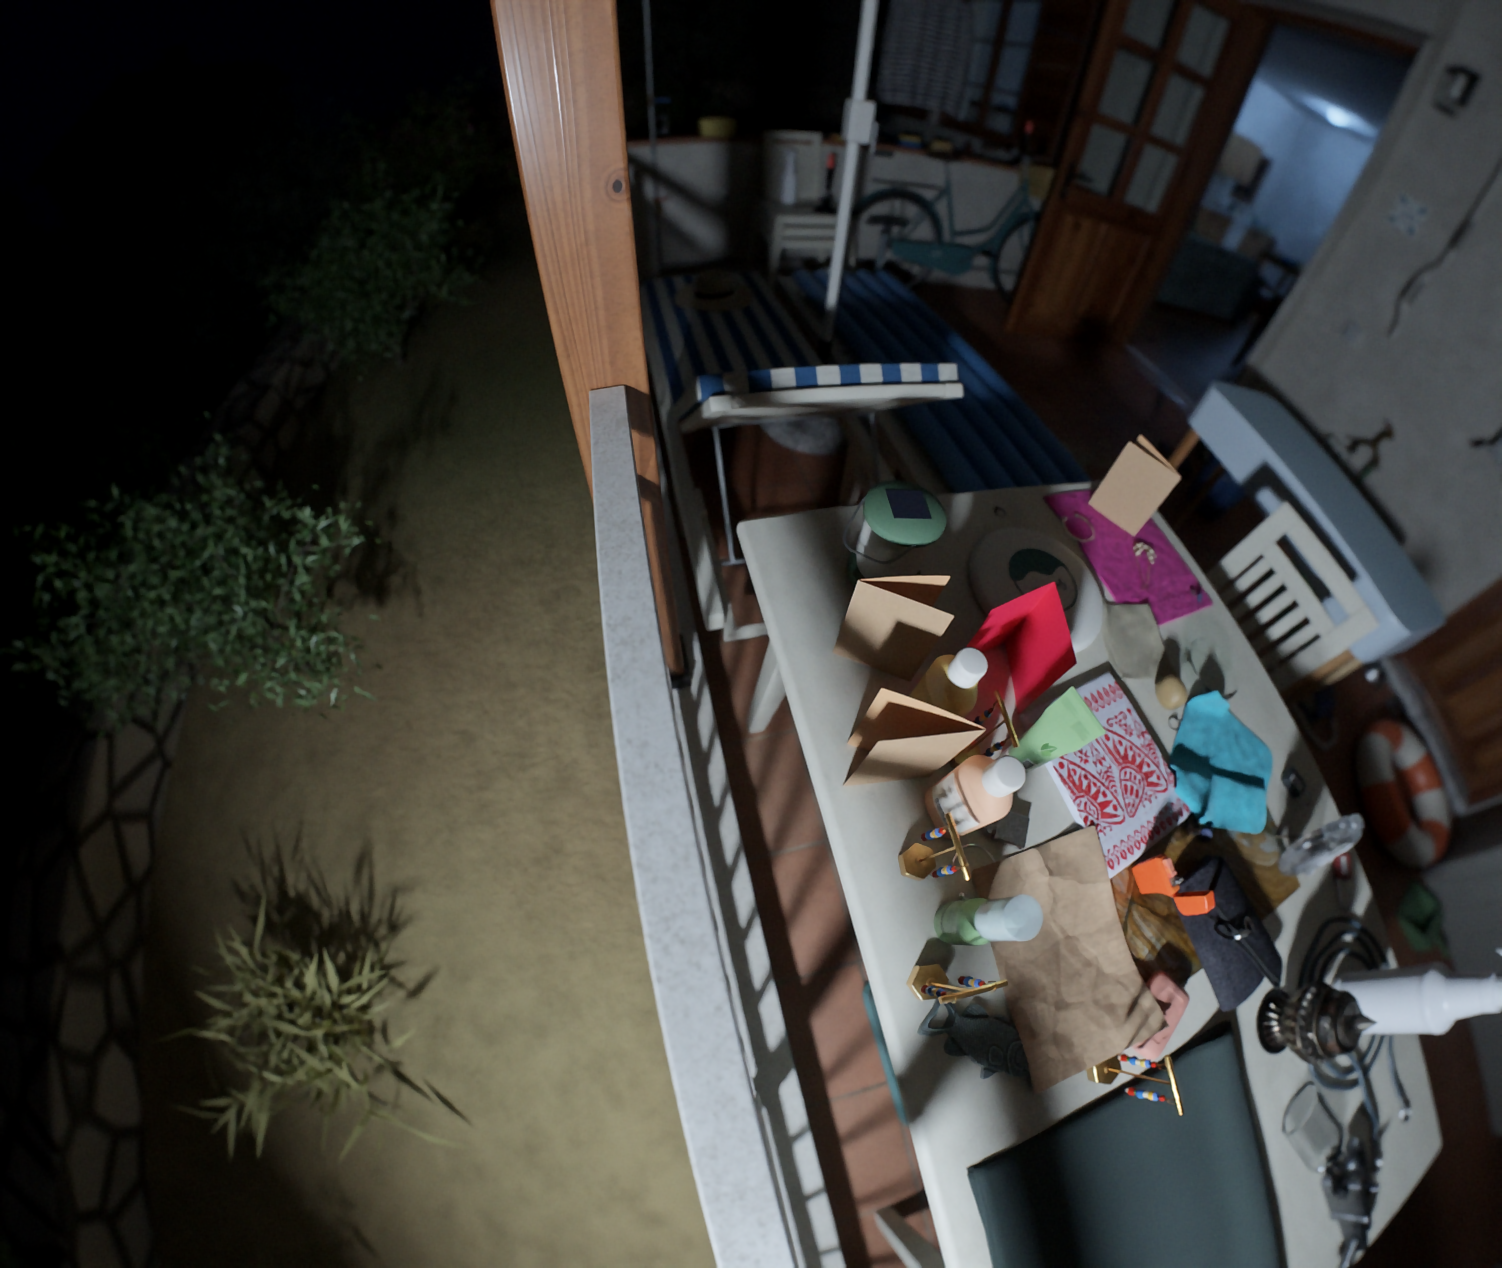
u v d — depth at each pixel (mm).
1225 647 659
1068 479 1370
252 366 2065
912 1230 602
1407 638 682
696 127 4965
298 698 864
